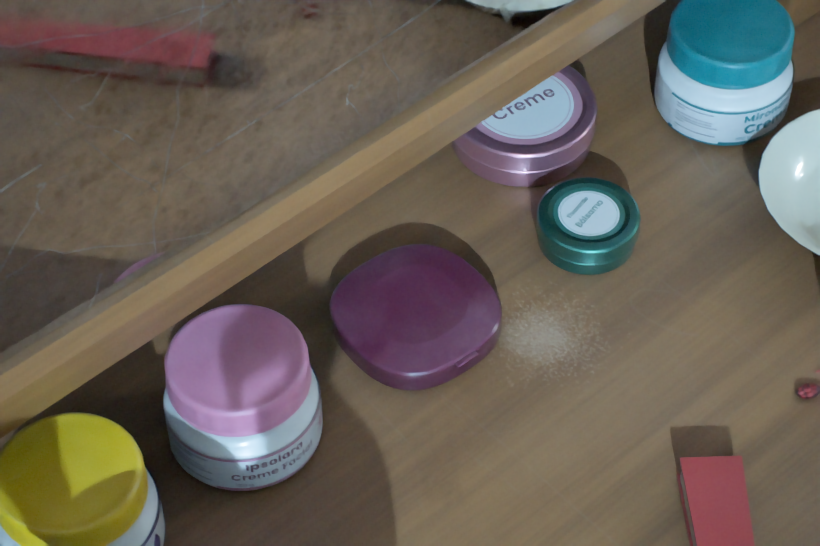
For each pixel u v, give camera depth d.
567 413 0.827
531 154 0.896
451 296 0.849
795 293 0.871
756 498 0.798
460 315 0.842
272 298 0.870
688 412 0.827
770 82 0.912
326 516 0.793
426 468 0.808
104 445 0.752
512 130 0.907
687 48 0.900
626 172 0.921
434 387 0.836
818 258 0.884
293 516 0.793
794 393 0.833
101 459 0.747
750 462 0.810
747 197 0.910
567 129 0.907
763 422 0.823
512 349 0.850
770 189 0.887
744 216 0.902
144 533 0.754
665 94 0.927
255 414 0.763
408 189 0.914
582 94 0.922
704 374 0.840
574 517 0.792
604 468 0.808
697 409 0.828
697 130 0.924
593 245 0.865
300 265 0.883
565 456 0.812
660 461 0.810
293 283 0.876
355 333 0.838
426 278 0.856
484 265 0.882
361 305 0.847
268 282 0.876
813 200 0.903
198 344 0.785
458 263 0.864
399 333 0.836
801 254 0.886
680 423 0.823
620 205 0.881
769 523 0.790
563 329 0.857
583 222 0.874
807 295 0.870
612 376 0.840
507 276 0.878
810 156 0.915
